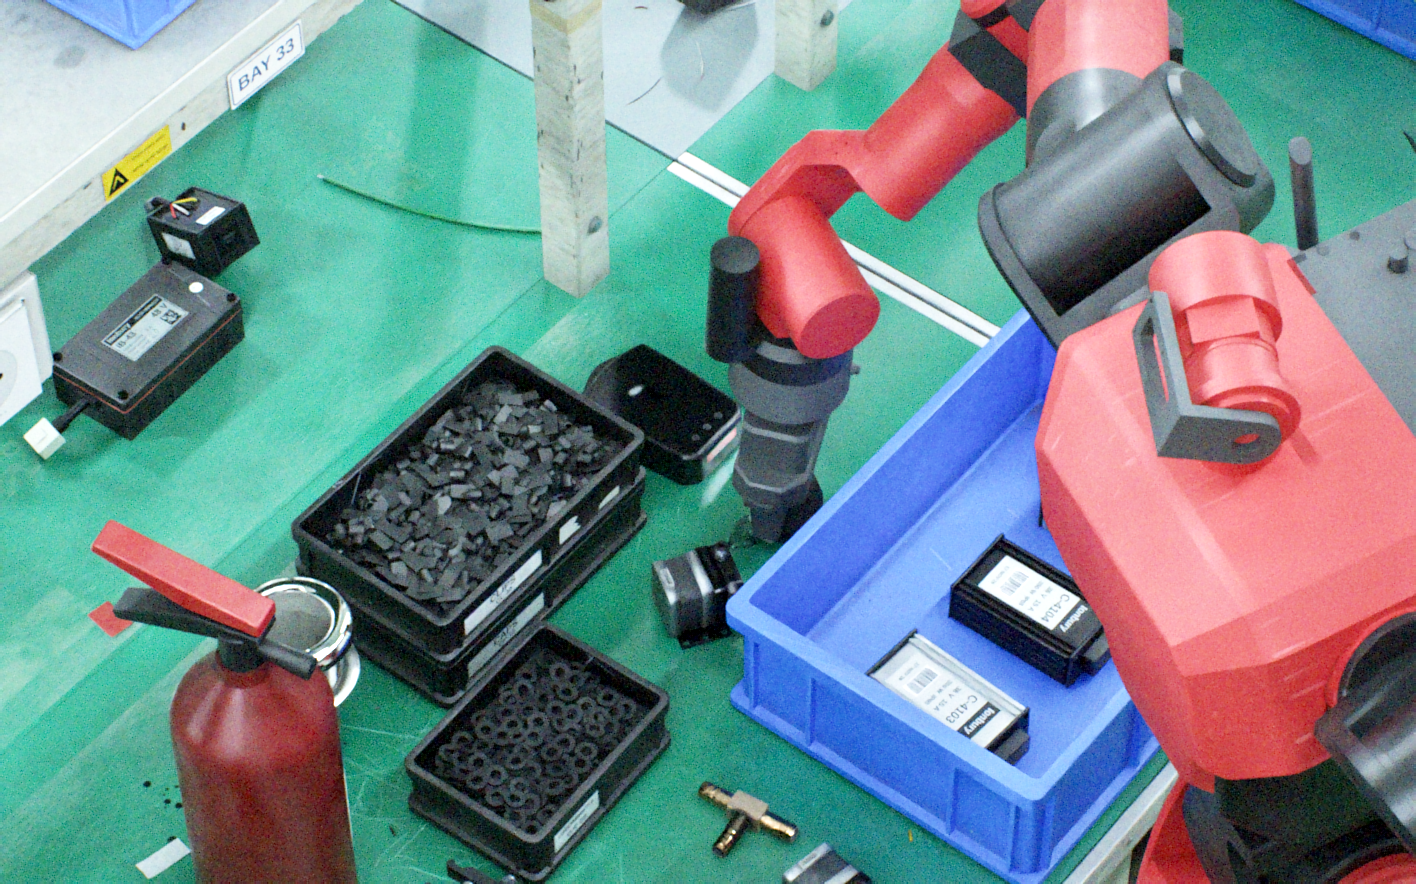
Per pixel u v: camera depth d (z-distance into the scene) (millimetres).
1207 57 3194
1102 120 2249
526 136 3129
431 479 2754
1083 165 2240
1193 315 2037
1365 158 3116
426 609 2696
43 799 2687
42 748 2716
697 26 3217
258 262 3033
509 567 2696
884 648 2769
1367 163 3112
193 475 2886
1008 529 2844
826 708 2669
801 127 3136
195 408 2930
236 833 2471
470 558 2716
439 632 2667
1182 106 2214
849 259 2608
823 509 2709
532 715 2672
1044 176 2258
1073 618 2746
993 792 2595
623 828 2673
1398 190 3092
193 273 2961
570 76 2828
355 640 2763
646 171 3103
